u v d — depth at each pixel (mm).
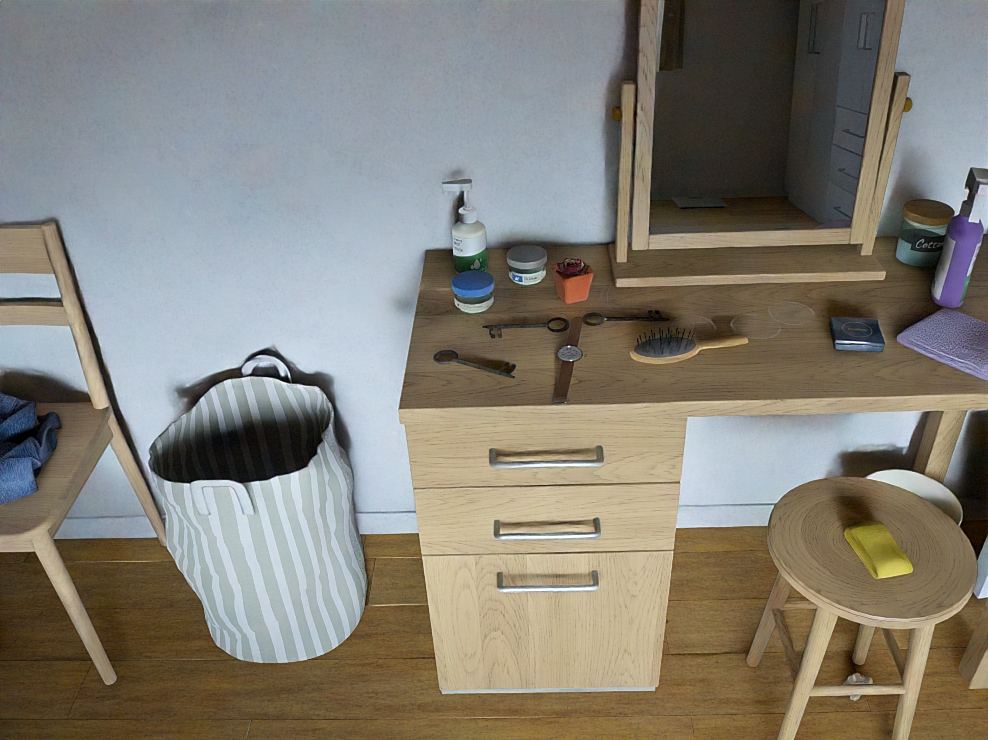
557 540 1407
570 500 1355
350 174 1561
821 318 1370
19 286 1705
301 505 1565
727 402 1204
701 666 1722
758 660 1700
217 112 1499
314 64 1450
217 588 1638
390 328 1749
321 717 1664
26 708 1704
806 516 1428
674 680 1698
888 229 1605
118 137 1527
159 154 1544
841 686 1445
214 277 1687
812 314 1381
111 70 1459
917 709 1618
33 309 1681
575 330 1367
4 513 1518
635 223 1454
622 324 1381
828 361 1271
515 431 1278
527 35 1418
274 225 1622
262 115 1501
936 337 1283
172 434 1657
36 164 1558
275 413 1818
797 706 1454
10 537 1475
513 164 1546
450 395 1243
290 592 1637
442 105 1487
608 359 1301
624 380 1255
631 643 1554
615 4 1387
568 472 1322
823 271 1459
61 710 1698
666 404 1208
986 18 1387
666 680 1699
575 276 1427
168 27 1418
